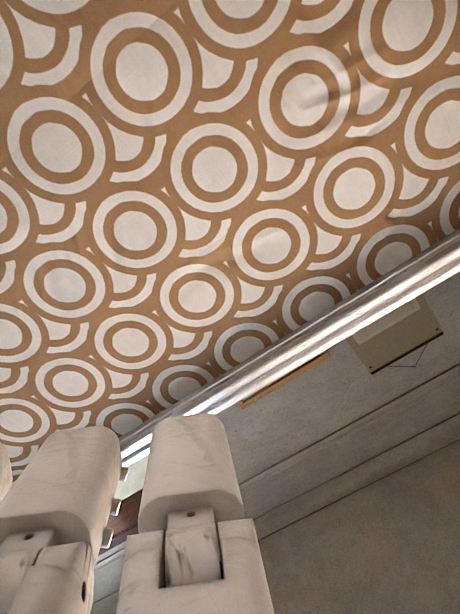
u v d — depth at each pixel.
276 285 0.496
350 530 1.871
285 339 0.531
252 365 0.546
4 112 0.370
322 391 1.688
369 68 0.380
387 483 1.910
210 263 0.471
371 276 0.502
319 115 0.398
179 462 0.064
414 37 0.370
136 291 0.481
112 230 0.439
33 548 0.051
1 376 0.528
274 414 1.727
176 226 0.443
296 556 1.939
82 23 0.341
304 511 2.051
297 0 0.347
